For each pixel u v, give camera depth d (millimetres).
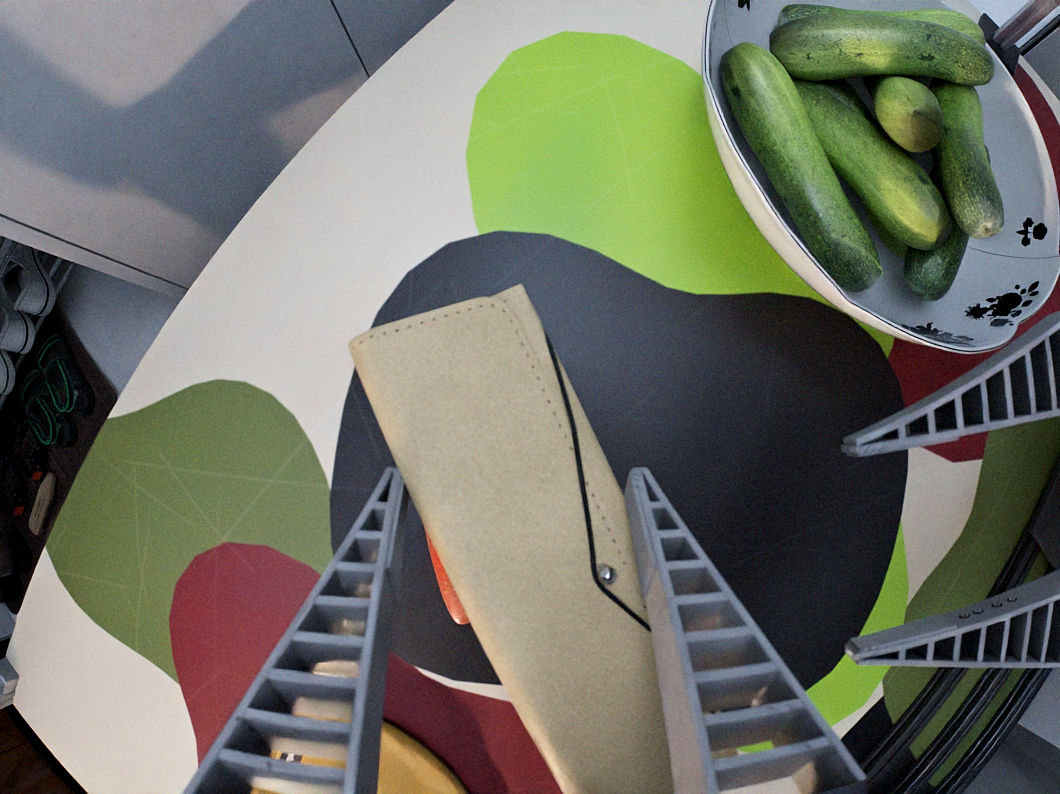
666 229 385
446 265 388
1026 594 129
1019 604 124
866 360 376
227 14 609
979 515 365
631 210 386
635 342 382
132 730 378
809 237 319
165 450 389
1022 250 297
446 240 389
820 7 303
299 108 911
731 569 372
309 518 383
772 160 312
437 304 387
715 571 129
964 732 334
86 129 544
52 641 385
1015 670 354
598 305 384
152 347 393
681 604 122
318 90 915
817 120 309
